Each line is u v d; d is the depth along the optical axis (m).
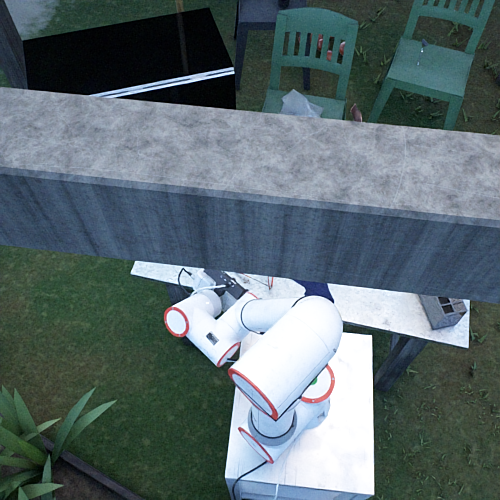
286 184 0.390
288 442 1.213
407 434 2.087
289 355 0.866
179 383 2.193
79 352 2.263
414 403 2.151
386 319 1.570
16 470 1.629
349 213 0.384
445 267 0.431
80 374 2.212
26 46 2.144
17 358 2.249
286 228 0.412
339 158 0.403
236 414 1.434
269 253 0.449
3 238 0.491
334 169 0.397
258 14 2.808
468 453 2.050
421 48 2.662
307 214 0.392
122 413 2.128
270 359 0.861
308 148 0.408
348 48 2.292
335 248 0.428
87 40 2.164
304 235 0.418
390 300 1.603
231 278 1.367
